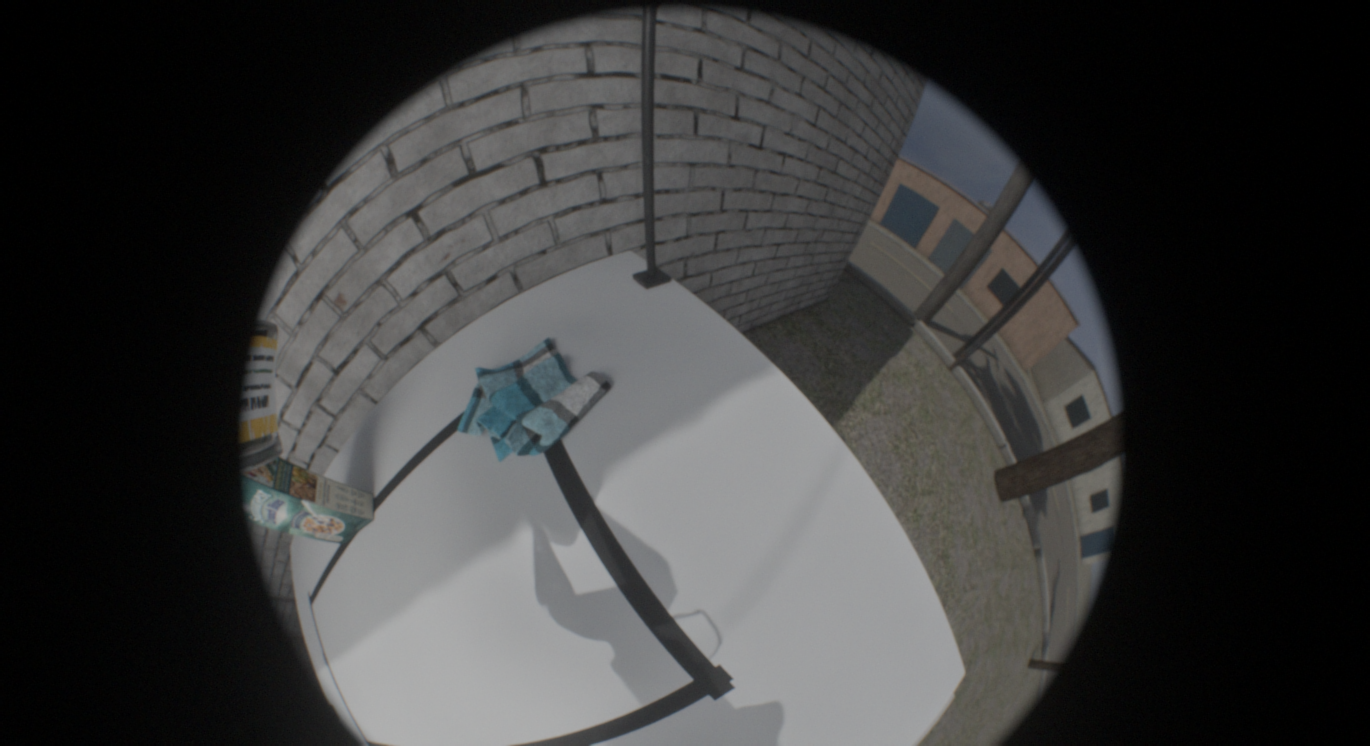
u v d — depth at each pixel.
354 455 0.239
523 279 0.491
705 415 0.308
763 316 1.465
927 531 1.012
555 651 0.186
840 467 0.289
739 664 0.193
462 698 0.124
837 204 0.773
